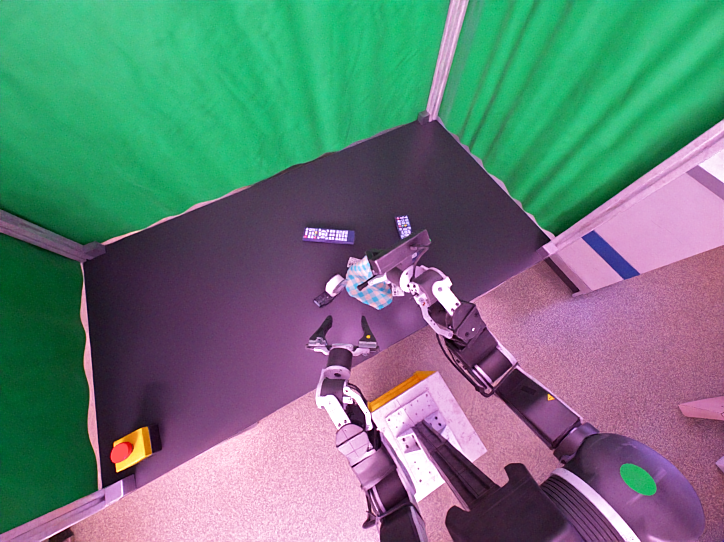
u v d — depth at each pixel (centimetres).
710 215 91.4
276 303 78.9
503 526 29.7
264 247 86.9
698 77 45.1
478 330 43.8
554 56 62.5
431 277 43.0
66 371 67.7
